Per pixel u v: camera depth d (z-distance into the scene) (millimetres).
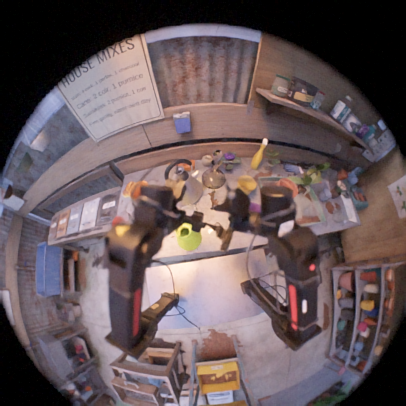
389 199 445
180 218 285
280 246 178
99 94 219
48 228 1181
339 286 1219
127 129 495
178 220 275
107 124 402
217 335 1278
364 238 956
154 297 599
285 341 203
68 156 456
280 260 188
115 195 905
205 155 807
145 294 1411
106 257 143
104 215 860
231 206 194
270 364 1117
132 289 154
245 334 1271
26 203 501
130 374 766
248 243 687
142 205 183
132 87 264
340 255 1471
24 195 422
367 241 902
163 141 654
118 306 152
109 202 891
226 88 406
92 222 850
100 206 886
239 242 689
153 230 189
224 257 648
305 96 233
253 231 248
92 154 553
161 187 193
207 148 744
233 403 433
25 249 670
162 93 398
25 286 547
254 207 664
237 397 954
